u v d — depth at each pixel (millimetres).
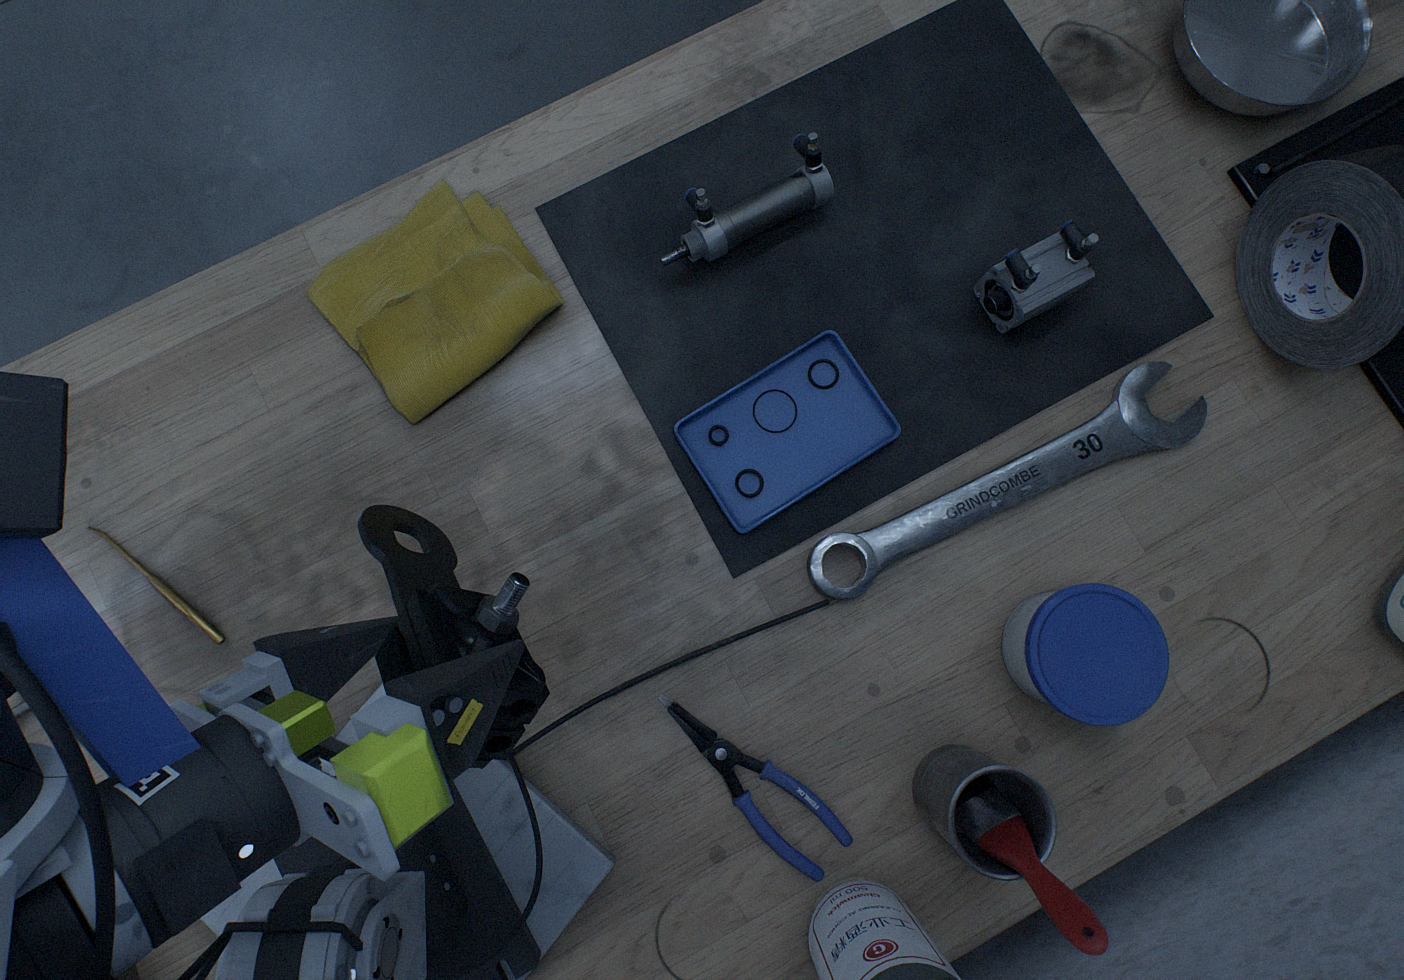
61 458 225
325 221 629
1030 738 566
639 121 643
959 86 646
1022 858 470
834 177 633
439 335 603
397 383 592
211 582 583
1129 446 590
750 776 562
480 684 286
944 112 642
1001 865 483
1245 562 586
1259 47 641
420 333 604
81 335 613
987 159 635
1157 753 564
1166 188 635
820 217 627
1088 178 633
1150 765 563
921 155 636
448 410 604
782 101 644
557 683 572
